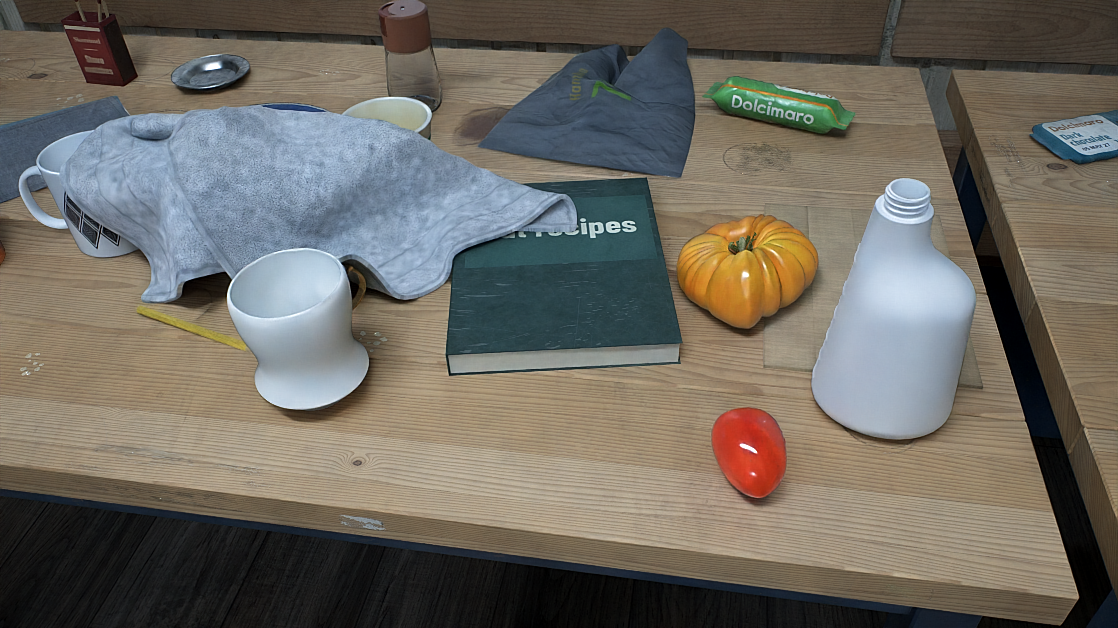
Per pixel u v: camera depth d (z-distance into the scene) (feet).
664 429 2.183
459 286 2.514
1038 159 3.068
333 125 2.653
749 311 2.325
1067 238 2.719
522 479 2.079
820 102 3.165
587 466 2.102
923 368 1.932
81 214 2.696
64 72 3.881
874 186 2.975
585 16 5.043
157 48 4.044
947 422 2.169
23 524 5.027
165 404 2.307
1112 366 2.295
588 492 2.044
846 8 4.765
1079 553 4.650
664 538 1.942
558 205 2.770
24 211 3.037
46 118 3.528
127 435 2.229
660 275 2.521
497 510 2.014
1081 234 2.732
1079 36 4.656
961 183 3.684
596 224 2.723
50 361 2.450
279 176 2.539
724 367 2.341
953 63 4.933
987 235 4.387
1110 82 3.480
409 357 2.412
